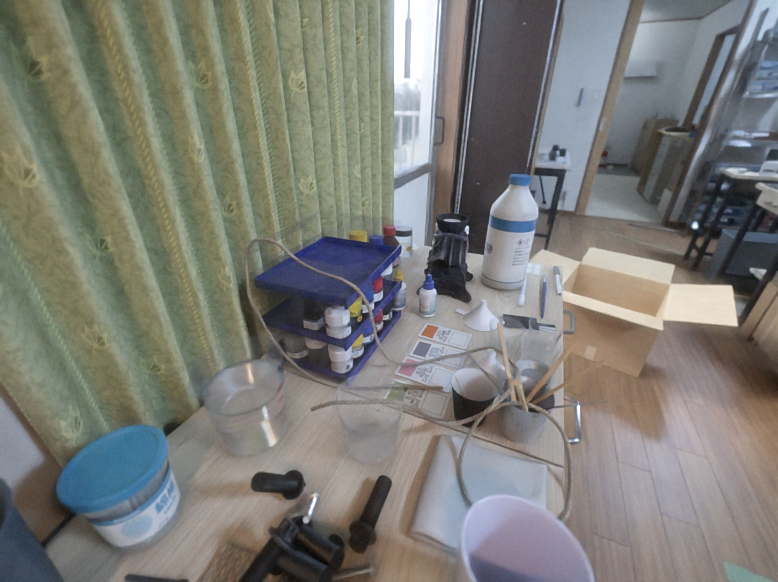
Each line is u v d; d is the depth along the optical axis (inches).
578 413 20.60
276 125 20.30
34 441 14.22
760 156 122.06
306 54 21.81
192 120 14.92
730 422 54.71
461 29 56.29
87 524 12.91
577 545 8.74
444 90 61.20
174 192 14.89
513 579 10.51
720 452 50.00
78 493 10.55
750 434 52.73
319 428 16.74
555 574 9.30
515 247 26.99
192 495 13.87
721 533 40.57
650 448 50.56
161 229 15.53
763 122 118.14
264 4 17.53
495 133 63.31
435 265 28.01
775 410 56.87
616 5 120.30
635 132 263.39
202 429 16.67
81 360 14.53
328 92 24.48
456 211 72.70
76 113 11.57
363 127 29.17
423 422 17.07
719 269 89.94
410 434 16.45
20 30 10.65
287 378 19.77
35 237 11.86
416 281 30.57
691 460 48.87
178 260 16.13
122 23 11.89
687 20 227.49
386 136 32.84
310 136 22.58
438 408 17.79
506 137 62.86
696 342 73.05
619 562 37.98
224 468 14.90
